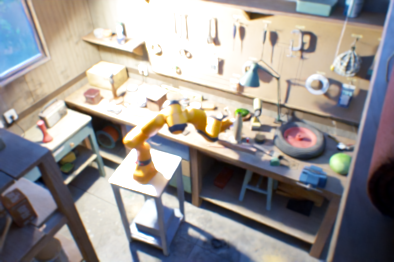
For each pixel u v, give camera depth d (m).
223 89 2.750
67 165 2.993
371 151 0.508
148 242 2.657
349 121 2.352
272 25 2.217
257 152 2.402
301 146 2.362
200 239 2.801
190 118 1.908
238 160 2.358
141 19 2.791
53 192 1.097
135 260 2.678
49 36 2.730
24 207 1.085
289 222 2.680
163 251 2.650
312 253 2.607
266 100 2.600
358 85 2.170
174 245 2.768
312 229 2.622
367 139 0.529
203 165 2.985
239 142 2.464
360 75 2.125
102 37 2.989
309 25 2.097
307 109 2.468
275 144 2.402
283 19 2.156
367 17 1.839
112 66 3.178
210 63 2.614
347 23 1.809
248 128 2.618
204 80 2.802
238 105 2.826
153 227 2.623
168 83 3.088
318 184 2.129
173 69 2.864
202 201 3.111
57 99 3.007
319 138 2.371
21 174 0.934
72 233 1.269
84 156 3.169
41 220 1.133
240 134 2.456
